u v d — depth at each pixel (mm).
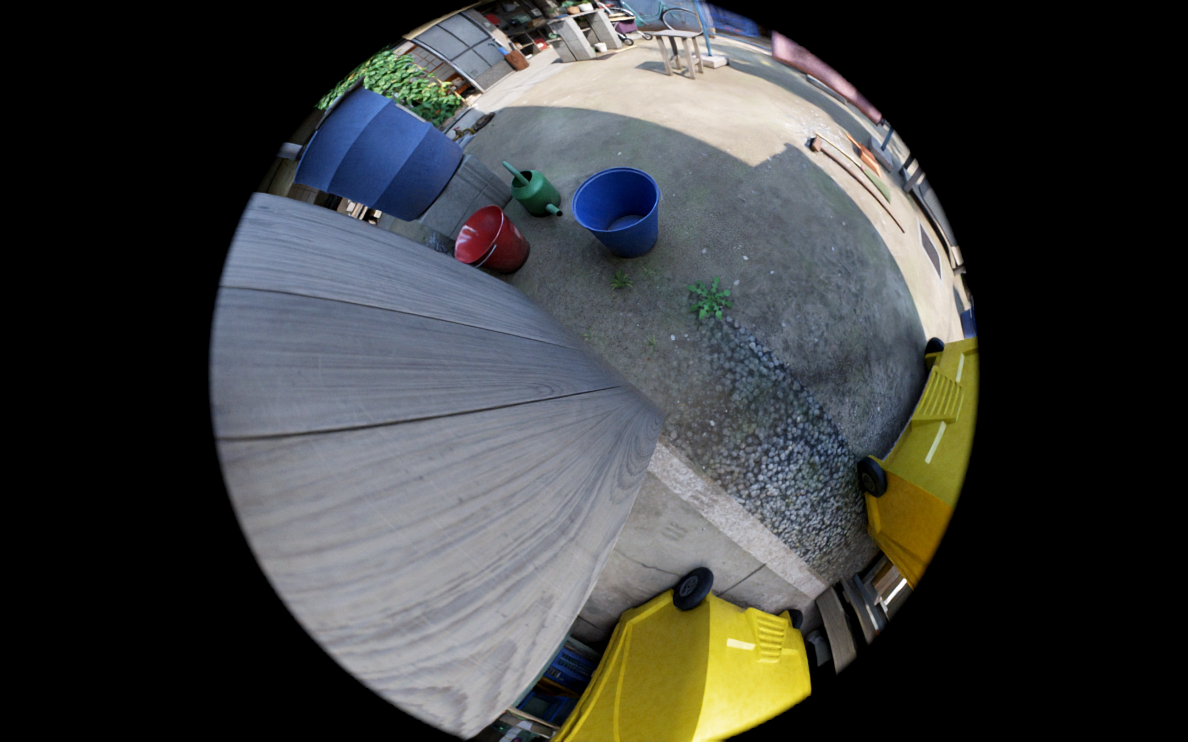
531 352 396
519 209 1014
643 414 551
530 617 70
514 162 1056
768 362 671
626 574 822
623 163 832
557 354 494
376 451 88
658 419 613
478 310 386
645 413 573
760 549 636
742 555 661
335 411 78
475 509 109
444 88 700
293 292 75
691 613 510
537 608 77
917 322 315
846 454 529
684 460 766
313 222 133
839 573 419
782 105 438
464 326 296
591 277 881
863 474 435
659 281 796
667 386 790
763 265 664
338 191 336
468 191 819
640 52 722
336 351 101
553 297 934
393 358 150
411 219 756
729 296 715
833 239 528
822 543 518
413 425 123
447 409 158
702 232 737
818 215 542
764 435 671
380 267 234
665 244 785
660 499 789
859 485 479
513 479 150
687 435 765
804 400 618
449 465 121
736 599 636
